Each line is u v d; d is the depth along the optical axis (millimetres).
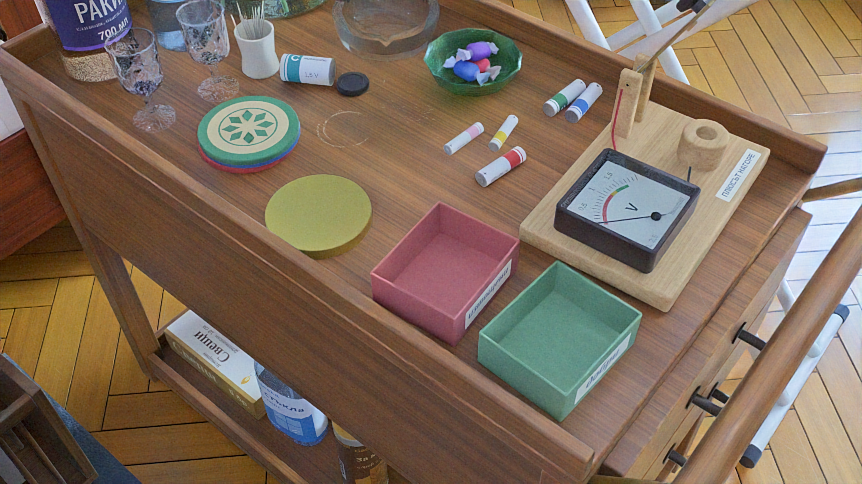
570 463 531
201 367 1164
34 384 966
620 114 708
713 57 1840
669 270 625
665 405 599
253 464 1199
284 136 736
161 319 1370
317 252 659
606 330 616
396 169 734
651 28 1125
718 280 650
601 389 585
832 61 1829
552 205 671
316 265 624
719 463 482
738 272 656
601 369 575
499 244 647
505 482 624
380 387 673
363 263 662
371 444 769
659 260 627
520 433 551
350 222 677
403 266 652
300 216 681
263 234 645
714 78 1790
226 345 1166
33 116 846
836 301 565
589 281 605
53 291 1410
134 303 1097
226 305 803
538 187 718
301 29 875
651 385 587
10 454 976
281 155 732
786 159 734
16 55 819
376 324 597
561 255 649
